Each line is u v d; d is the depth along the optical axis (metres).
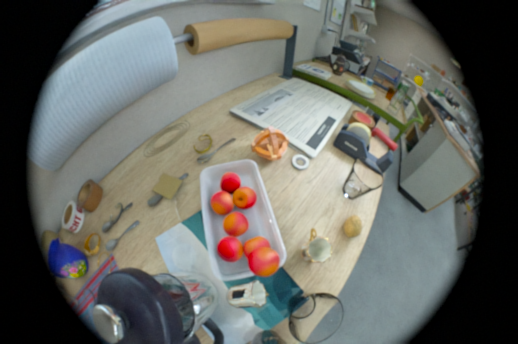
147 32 0.163
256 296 0.207
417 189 1.016
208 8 0.318
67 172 0.238
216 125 0.494
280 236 0.290
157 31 0.176
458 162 0.497
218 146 0.436
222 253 0.226
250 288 0.188
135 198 0.332
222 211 0.282
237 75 0.653
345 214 0.311
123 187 0.350
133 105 0.369
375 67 3.118
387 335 0.409
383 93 0.765
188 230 0.293
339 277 0.230
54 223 0.199
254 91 0.644
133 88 0.218
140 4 0.139
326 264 0.250
